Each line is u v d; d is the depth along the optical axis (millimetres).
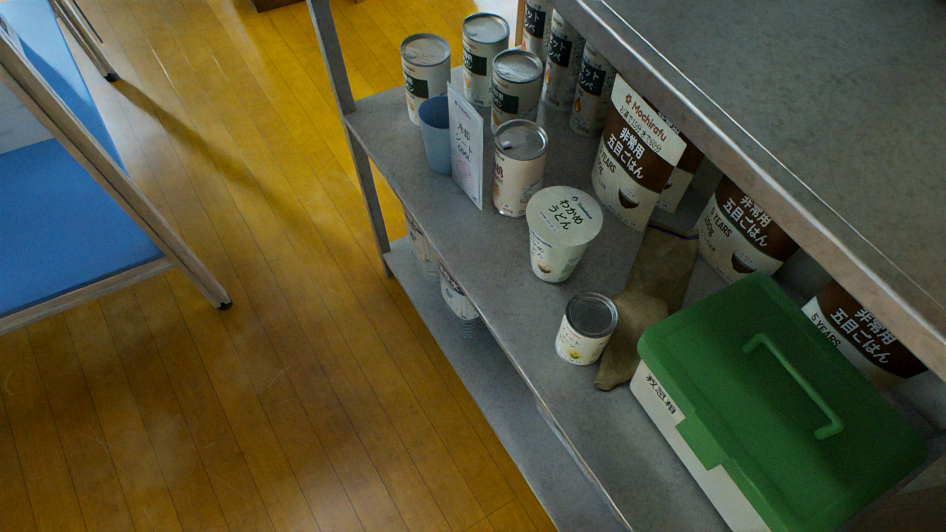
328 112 1462
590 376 634
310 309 1179
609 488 575
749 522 512
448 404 1102
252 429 1047
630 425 610
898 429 489
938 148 215
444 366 1140
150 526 954
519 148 647
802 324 534
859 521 579
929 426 638
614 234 736
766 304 544
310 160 1378
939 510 613
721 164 217
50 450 1001
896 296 180
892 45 245
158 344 1113
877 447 481
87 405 1044
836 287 581
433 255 1008
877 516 719
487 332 1072
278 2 1637
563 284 691
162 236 929
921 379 634
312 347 1137
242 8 1635
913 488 722
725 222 662
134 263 934
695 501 576
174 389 1072
